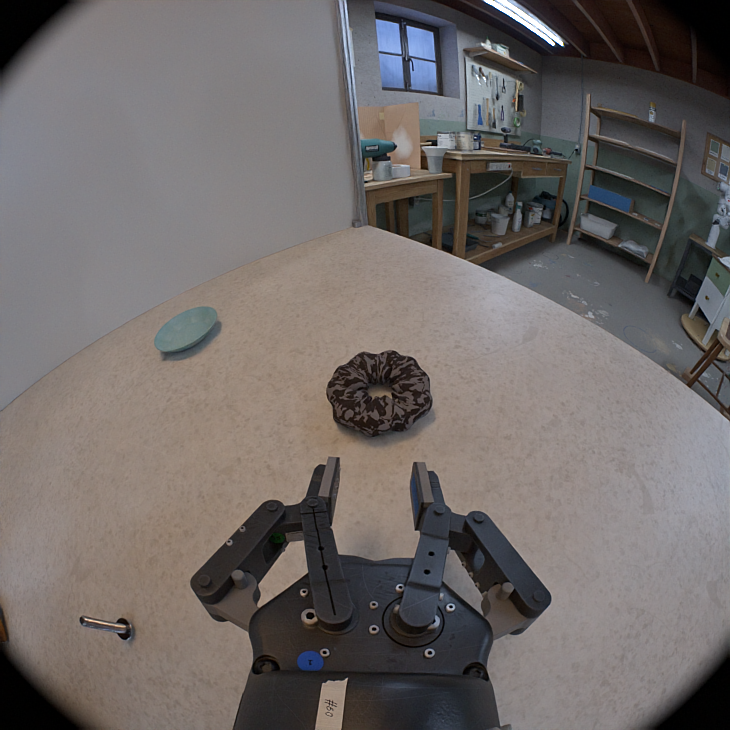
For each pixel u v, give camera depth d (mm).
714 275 1099
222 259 588
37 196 253
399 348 369
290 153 540
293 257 623
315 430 289
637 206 1967
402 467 252
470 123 1851
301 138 532
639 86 1150
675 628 80
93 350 449
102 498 225
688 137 1059
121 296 477
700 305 1298
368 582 89
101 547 183
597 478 211
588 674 89
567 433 253
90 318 447
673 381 273
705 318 1524
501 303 428
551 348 345
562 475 222
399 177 1292
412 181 1271
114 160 331
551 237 2540
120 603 146
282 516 118
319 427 291
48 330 384
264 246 634
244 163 497
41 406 338
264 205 578
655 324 1512
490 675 114
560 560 168
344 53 429
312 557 92
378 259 571
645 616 105
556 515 197
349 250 620
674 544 138
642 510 175
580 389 291
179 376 365
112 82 231
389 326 404
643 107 1274
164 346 406
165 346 408
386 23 1167
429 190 1410
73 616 117
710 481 162
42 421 310
